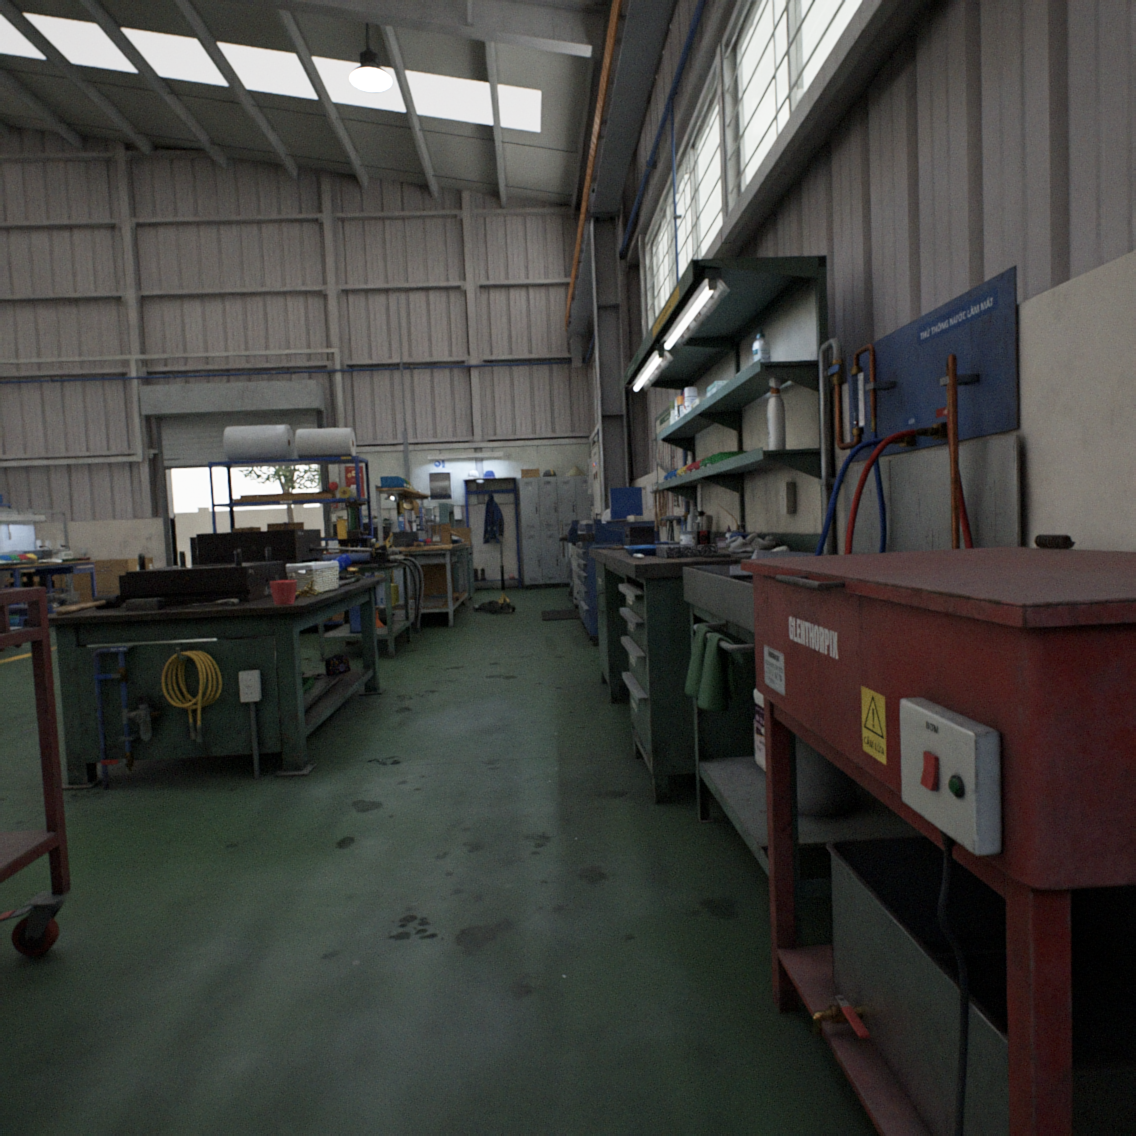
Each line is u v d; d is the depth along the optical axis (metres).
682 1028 1.520
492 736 3.728
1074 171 1.699
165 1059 1.498
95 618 3.123
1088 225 1.665
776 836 1.533
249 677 3.190
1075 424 1.499
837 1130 1.252
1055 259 1.784
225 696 3.230
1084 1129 0.821
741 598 1.828
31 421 12.728
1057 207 1.775
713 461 3.525
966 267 2.128
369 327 12.942
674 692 2.719
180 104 11.006
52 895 1.915
